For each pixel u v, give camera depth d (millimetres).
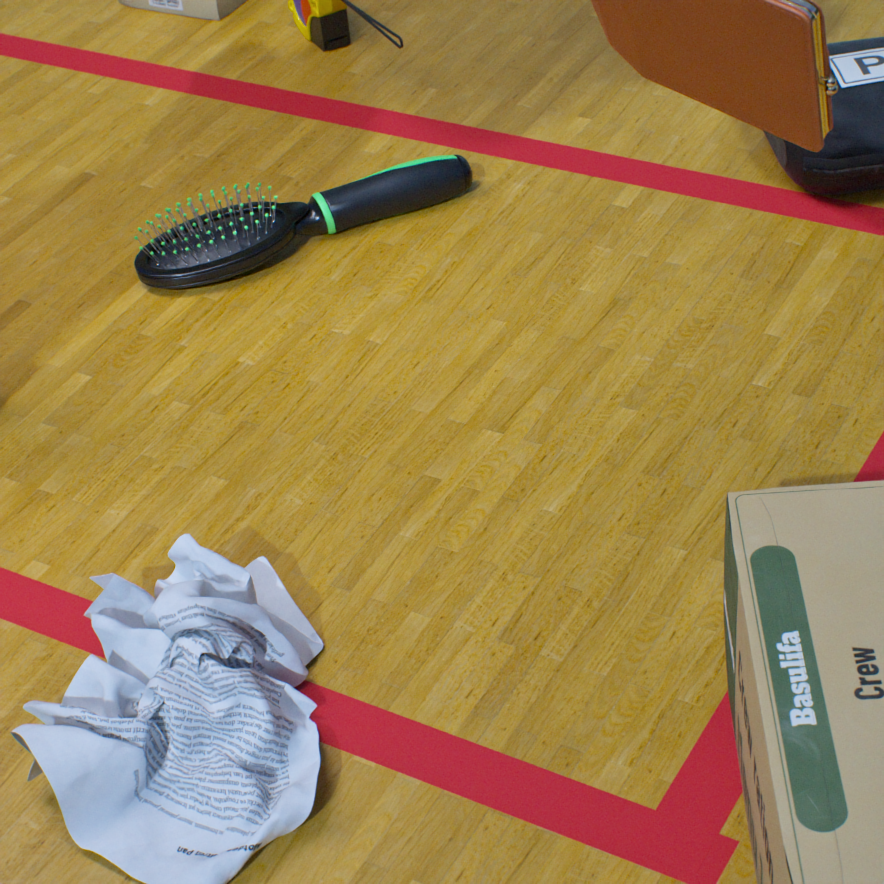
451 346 1099
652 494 983
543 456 1014
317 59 1394
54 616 943
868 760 697
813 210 1183
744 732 787
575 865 799
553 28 1405
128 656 887
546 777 838
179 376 1095
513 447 1021
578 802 825
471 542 964
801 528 798
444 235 1193
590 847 806
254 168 1276
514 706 873
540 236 1184
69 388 1094
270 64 1393
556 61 1364
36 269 1197
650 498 980
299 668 887
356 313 1132
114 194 1263
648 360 1074
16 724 887
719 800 820
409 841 816
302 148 1292
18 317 1156
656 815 816
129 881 810
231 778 828
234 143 1305
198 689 853
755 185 1211
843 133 1156
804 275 1129
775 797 687
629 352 1081
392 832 820
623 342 1089
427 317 1123
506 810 825
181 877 801
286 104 1343
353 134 1302
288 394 1074
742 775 813
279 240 1164
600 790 830
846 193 1196
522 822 819
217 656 856
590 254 1163
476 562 952
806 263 1138
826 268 1133
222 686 842
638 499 980
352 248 1189
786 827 676
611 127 1284
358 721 872
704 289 1125
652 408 1039
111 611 908
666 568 938
